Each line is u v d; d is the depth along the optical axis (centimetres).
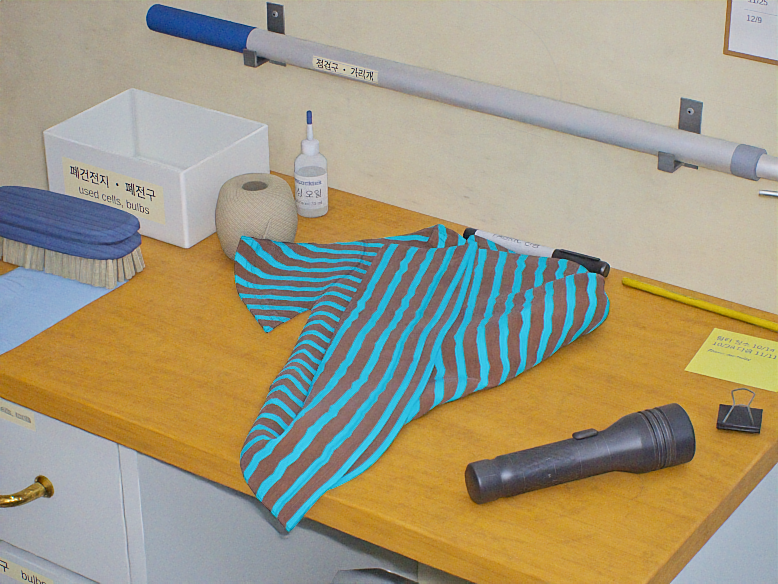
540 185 167.9
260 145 175.6
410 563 194.6
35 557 165.1
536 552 130.5
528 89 164.5
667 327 157.4
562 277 159.3
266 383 150.3
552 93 163.3
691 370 151.2
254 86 182.3
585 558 129.8
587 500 135.8
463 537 132.1
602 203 165.0
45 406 151.1
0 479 161.9
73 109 197.8
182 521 158.2
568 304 152.1
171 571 158.7
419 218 175.5
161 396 148.7
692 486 137.2
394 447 142.1
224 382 150.5
